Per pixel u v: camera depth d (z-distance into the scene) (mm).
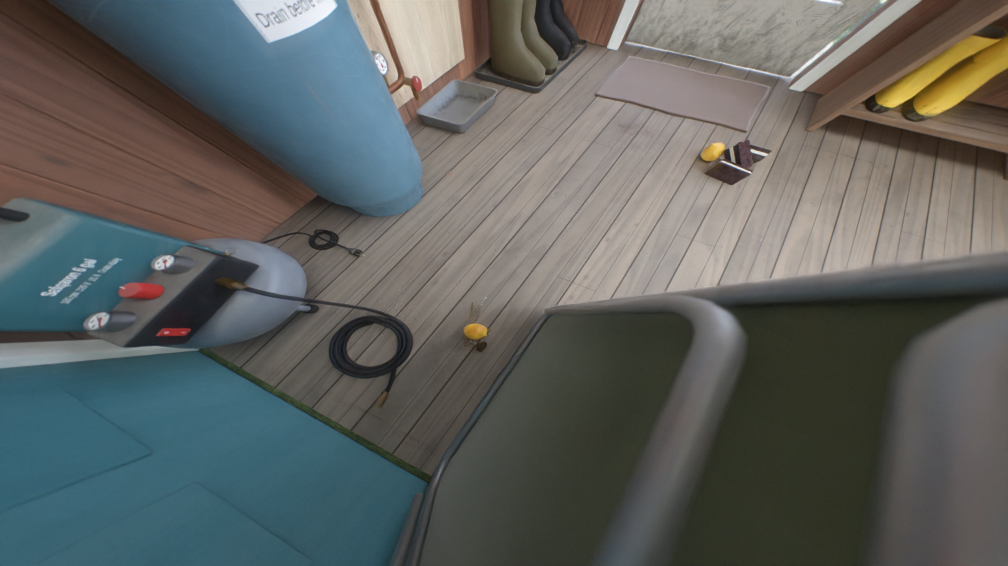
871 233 672
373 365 559
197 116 446
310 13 273
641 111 860
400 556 276
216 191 535
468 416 520
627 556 87
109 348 442
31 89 317
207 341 422
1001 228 673
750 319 146
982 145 689
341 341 571
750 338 139
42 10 294
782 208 705
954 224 680
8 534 211
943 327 63
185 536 254
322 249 665
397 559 272
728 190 731
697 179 747
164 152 440
